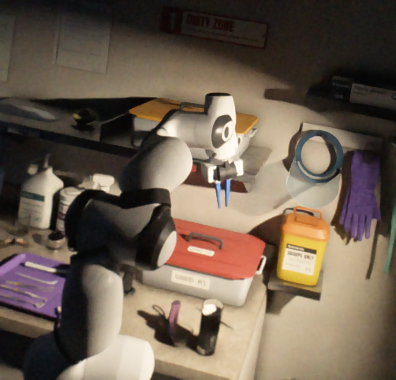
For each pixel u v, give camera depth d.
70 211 0.936
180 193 1.983
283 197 1.918
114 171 2.021
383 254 1.873
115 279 0.902
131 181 0.957
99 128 1.828
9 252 1.751
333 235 1.898
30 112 1.886
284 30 1.873
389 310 1.884
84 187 2.046
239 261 1.707
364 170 1.813
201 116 1.288
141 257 0.899
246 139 1.790
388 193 1.854
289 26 1.869
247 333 1.525
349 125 1.859
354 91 1.709
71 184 2.055
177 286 1.667
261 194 1.931
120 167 2.015
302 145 1.855
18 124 1.726
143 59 1.968
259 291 1.757
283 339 1.958
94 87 2.009
